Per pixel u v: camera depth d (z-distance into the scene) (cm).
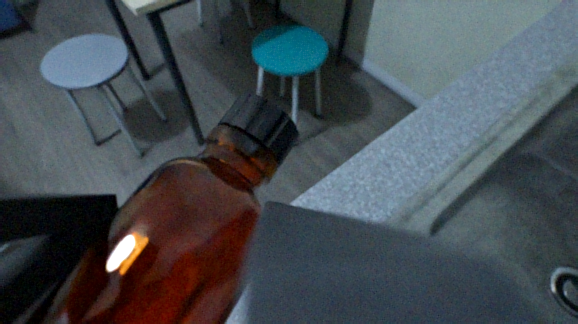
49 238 8.0
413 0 140.7
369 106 171.5
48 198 7.5
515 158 63.2
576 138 57.6
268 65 121.1
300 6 202.6
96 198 9.1
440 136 44.2
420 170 41.1
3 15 186.8
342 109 170.0
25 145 153.6
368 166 41.3
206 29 207.2
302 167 149.1
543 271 51.0
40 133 157.7
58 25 206.3
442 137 44.1
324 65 189.5
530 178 60.6
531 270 51.1
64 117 163.7
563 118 56.8
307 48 126.9
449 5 129.9
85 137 156.8
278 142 11.9
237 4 223.8
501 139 43.8
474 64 134.8
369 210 37.8
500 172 61.3
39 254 7.5
